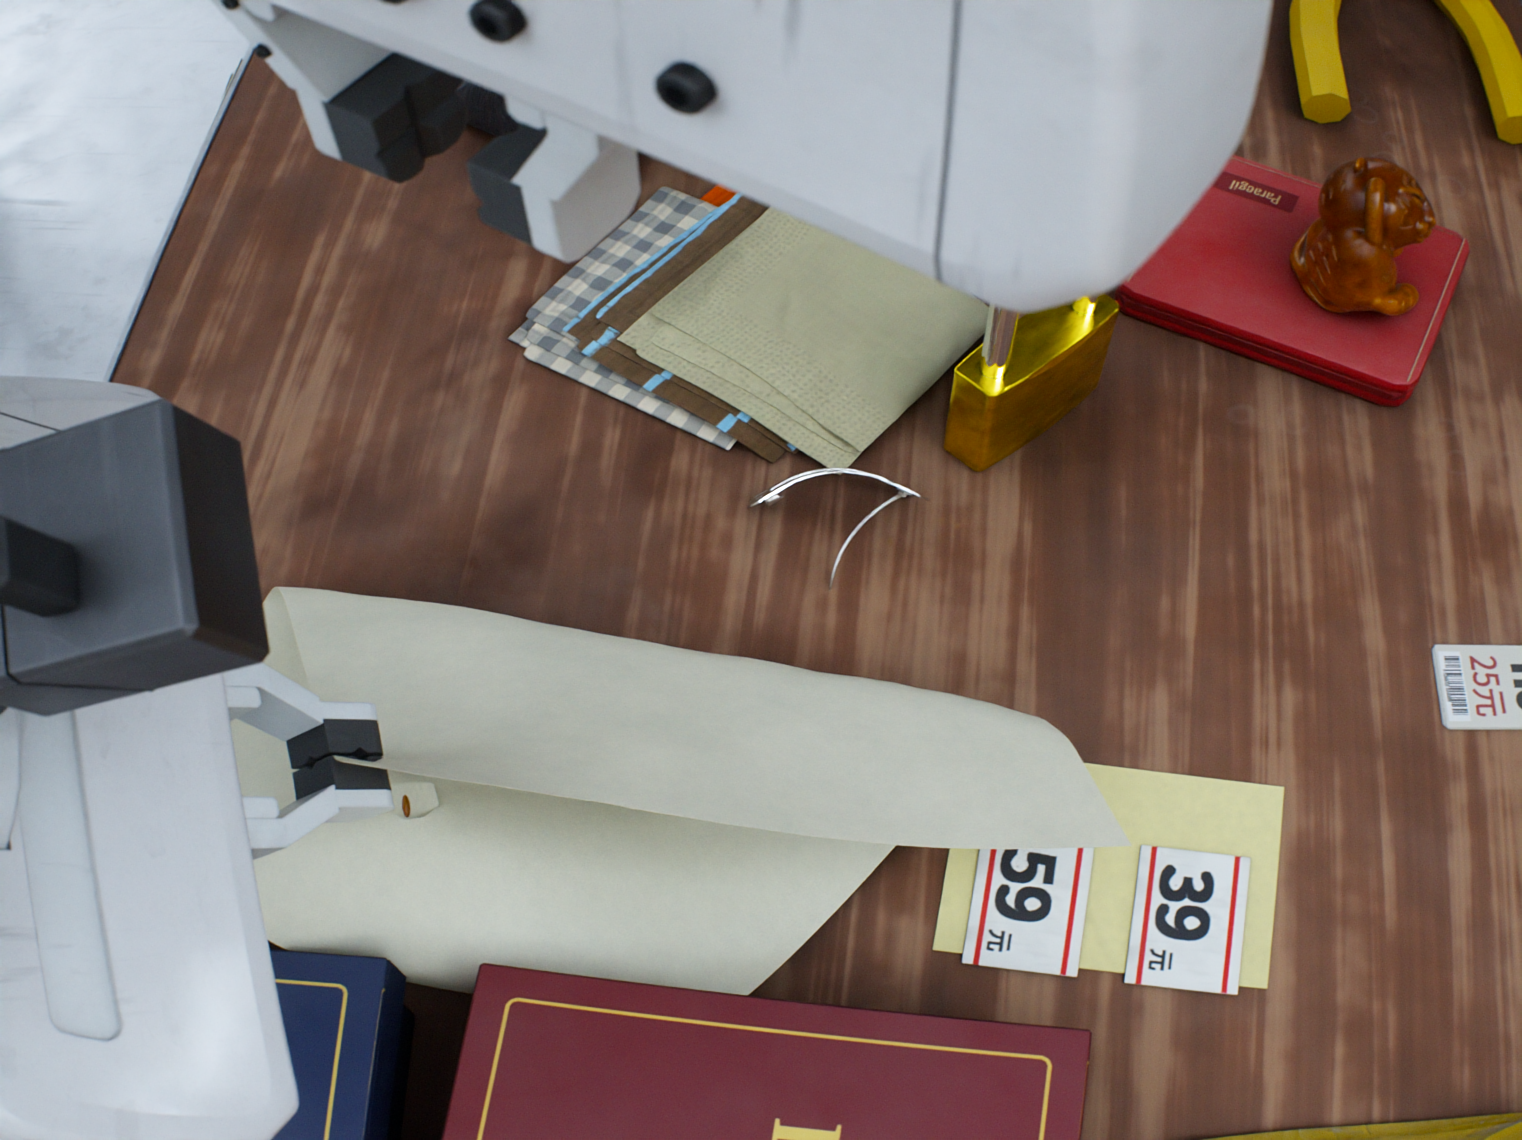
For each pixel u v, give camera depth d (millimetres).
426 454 612
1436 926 516
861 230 177
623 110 181
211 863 365
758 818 437
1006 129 150
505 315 644
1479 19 707
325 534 596
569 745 443
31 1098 314
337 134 243
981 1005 508
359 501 603
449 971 476
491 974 453
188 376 633
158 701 372
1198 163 167
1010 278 169
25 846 339
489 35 177
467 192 678
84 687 248
